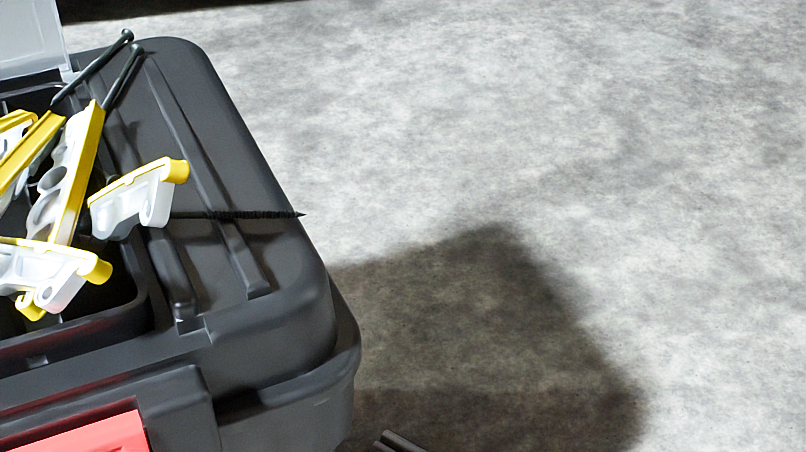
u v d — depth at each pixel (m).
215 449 0.402
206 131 0.489
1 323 0.432
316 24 1.185
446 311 0.815
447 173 0.960
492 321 0.807
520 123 1.029
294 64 1.113
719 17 1.216
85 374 0.383
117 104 0.503
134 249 0.440
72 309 0.439
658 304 0.825
